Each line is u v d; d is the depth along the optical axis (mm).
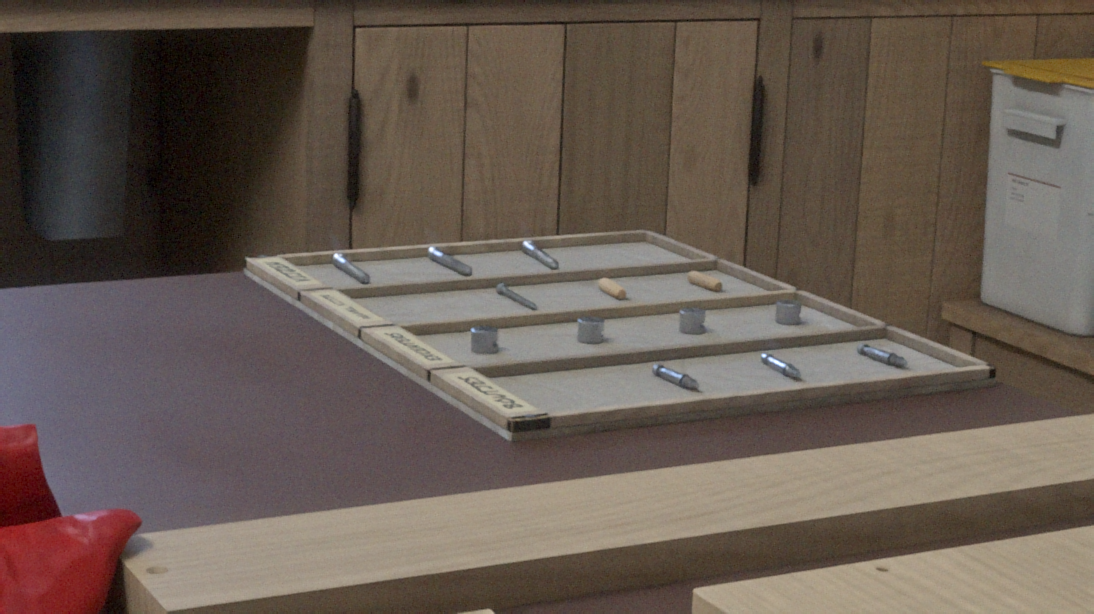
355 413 1076
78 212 2377
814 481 940
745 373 1162
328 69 2355
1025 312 2697
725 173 2619
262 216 2565
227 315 1258
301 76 2419
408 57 2395
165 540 838
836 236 2719
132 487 953
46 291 1298
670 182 2587
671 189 2590
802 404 1115
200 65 2726
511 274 1340
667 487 924
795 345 1219
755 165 2623
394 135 2408
